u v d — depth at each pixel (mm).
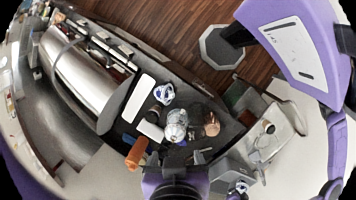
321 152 285
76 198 259
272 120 597
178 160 153
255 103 926
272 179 564
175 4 1121
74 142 501
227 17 1114
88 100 393
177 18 1190
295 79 232
